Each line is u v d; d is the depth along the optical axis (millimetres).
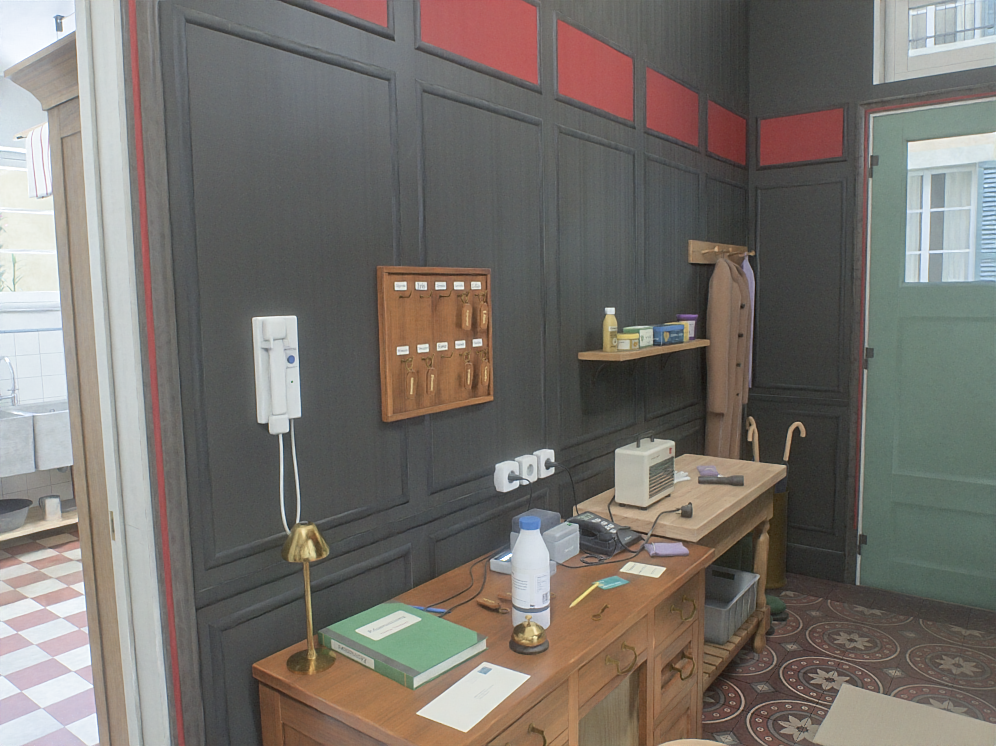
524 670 1452
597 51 2560
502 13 2118
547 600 1626
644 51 2849
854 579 3726
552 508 2458
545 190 2339
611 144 2658
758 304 3909
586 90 2511
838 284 3658
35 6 3533
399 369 1826
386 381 1786
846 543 3728
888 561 3633
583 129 2508
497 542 2217
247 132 1471
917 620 3311
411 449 1898
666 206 3069
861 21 3478
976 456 3363
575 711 1559
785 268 3808
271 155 1520
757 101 3813
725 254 3593
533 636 1523
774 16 3719
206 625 1447
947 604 3468
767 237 3849
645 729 1861
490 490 2167
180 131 1354
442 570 2018
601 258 2647
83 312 1815
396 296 1806
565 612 1715
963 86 3240
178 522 1376
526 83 2221
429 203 1910
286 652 1544
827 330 3711
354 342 1726
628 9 2731
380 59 1749
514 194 2207
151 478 1337
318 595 1672
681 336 2865
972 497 3385
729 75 3593
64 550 4508
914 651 3028
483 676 1430
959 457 3406
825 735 2465
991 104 3197
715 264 3429
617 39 2673
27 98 4719
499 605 1728
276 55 1517
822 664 2950
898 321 3511
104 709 1956
